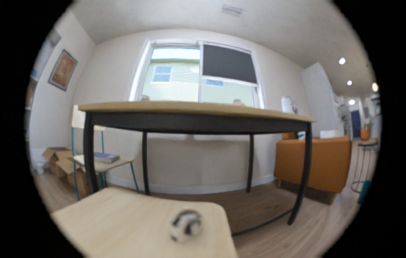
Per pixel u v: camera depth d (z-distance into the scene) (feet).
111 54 3.381
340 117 5.503
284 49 4.513
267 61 4.657
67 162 1.167
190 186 3.234
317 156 1.597
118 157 1.888
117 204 0.527
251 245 0.860
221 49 4.346
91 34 2.192
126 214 0.457
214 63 4.134
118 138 3.071
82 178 1.353
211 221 0.555
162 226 0.452
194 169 3.360
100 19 1.661
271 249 0.588
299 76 5.182
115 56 3.408
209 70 4.064
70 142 2.421
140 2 1.911
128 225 0.354
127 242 0.208
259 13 2.639
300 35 2.820
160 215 0.571
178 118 0.993
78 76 2.761
